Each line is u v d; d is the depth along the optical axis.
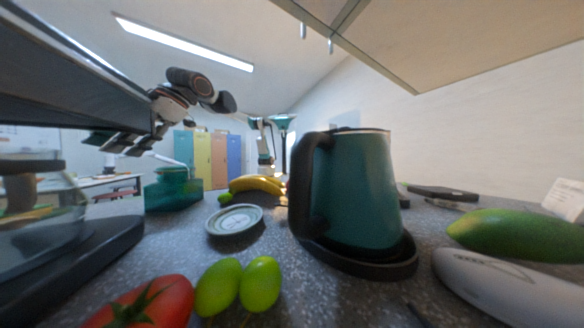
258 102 2.415
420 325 0.079
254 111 2.890
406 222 0.203
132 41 1.141
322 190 0.143
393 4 0.193
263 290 0.081
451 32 0.236
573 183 0.216
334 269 0.118
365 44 0.261
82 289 0.100
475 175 0.622
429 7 0.197
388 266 0.105
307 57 1.325
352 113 1.262
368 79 1.107
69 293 0.093
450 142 0.692
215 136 2.336
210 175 2.321
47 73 0.084
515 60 0.305
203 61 1.380
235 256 0.134
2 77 0.068
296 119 2.397
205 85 0.274
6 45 0.069
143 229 0.165
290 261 0.127
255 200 0.307
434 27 0.227
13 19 0.071
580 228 0.106
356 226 0.120
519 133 0.524
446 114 0.704
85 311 0.086
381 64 0.317
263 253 0.138
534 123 0.498
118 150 0.196
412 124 0.839
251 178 0.303
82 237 0.124
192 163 2.181
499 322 0.080
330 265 0.120
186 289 0.077
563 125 0.454
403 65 0.321
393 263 0.108
